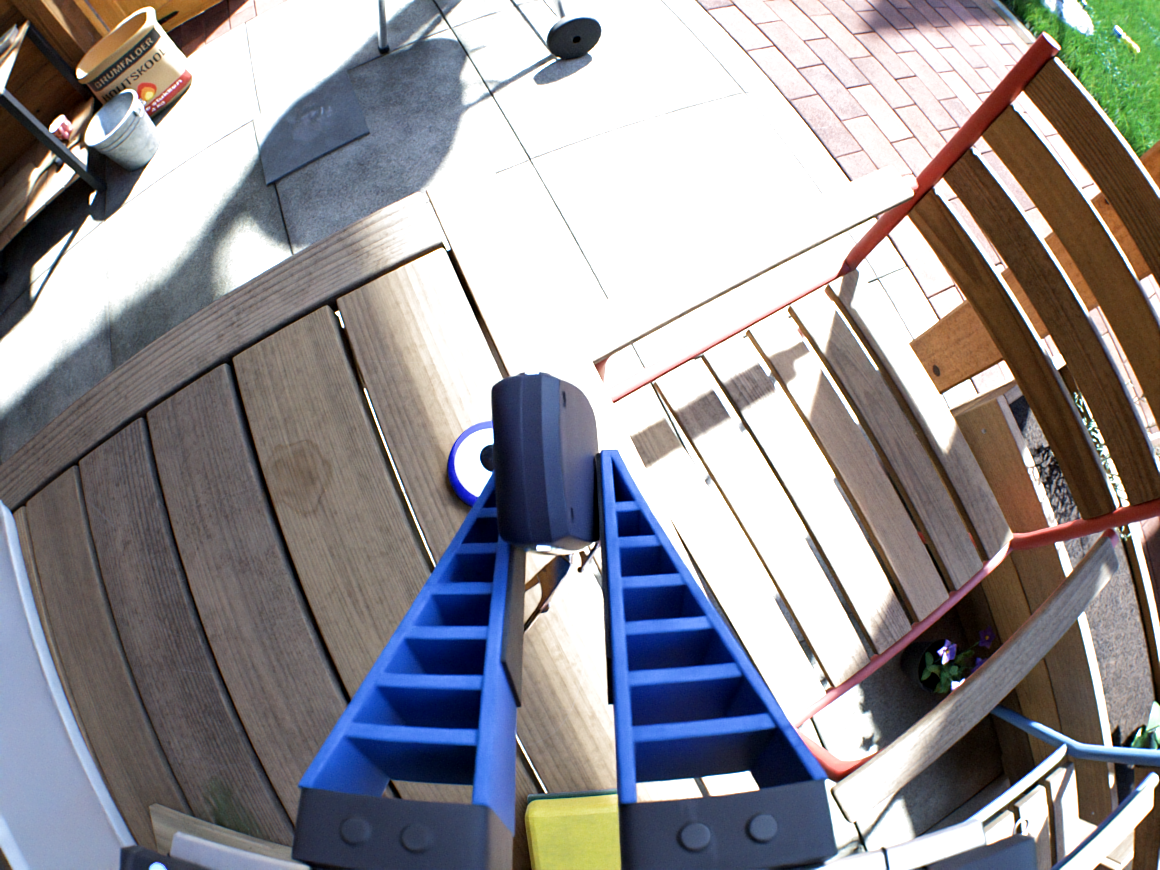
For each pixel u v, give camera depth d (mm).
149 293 1248
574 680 368
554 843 315
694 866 64
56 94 1168
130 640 371
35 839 321
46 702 354
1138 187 328
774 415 708
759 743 84
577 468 107
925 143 1306
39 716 351
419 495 391
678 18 1389
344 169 1294
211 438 400
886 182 527
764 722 81
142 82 1220
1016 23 1460
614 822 317
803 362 720
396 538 386
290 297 420
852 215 519
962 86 1360
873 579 669
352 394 405
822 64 1361
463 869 65
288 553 397
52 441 402
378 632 374
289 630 374
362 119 1310
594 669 369
